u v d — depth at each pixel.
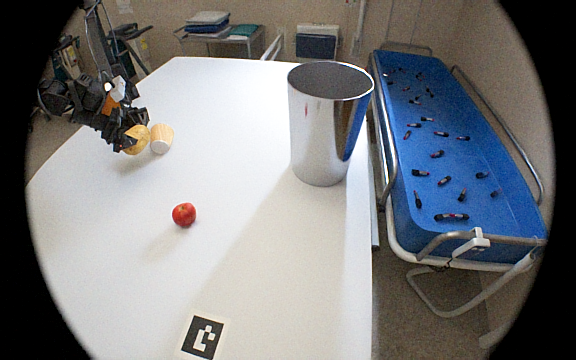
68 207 0.668
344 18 2.052
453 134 1.388
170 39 2.470
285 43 2.302
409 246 0.866
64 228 0.613
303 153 0.662
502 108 1.268
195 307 0.492
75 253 0.562
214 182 0.750
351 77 0.673
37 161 2.167
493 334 1.014
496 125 1.321
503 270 0.807
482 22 1.464
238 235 0.619
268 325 0.472
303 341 0.451
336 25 2.049
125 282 0.521
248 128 0.957
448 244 0.806
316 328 0.468
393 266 1.473
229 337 0.453
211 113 1.037
